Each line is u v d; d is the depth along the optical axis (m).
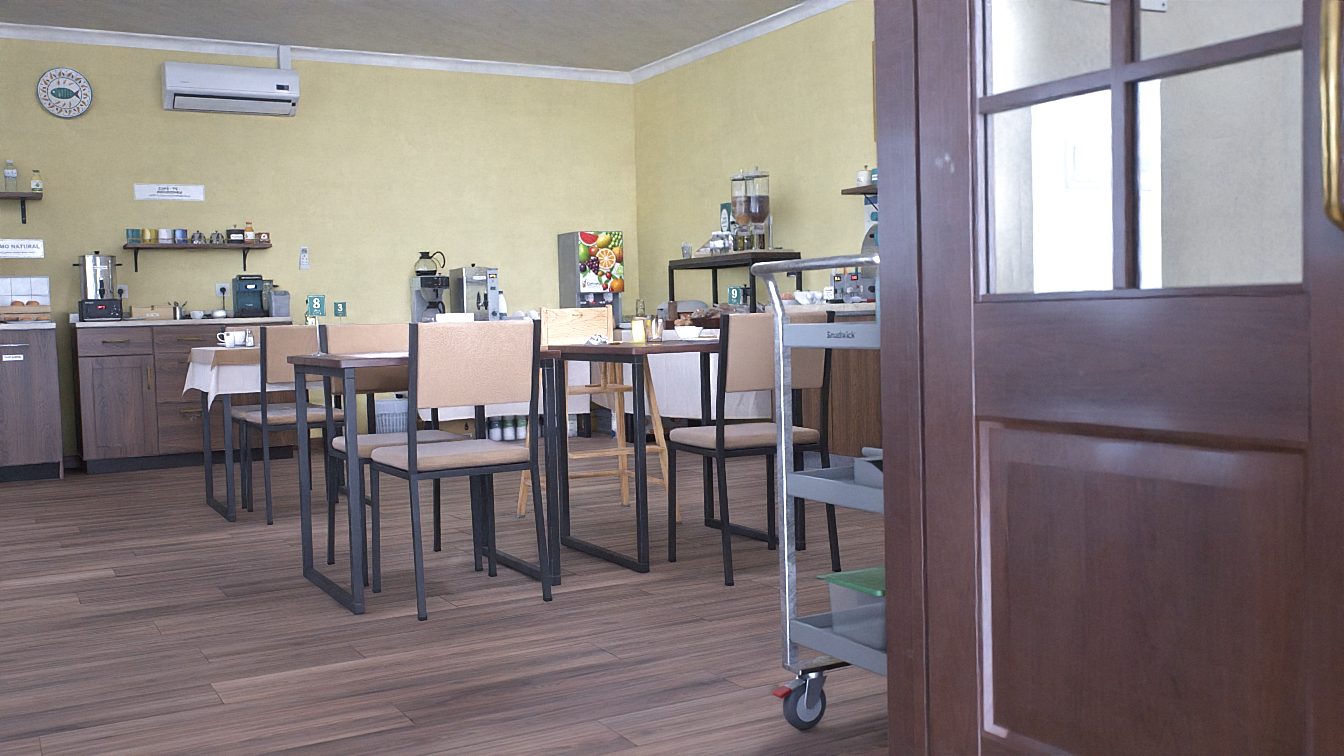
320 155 8.455
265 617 3.655
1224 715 1.448
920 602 1.946
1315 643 1.342
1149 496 1.523
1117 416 1.554
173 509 5.868
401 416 8.283
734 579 3.988
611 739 2.521
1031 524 1.692
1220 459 1.442
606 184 9.514
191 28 7.728
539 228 9.256
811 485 2.444
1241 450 1.420
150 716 2.757
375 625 3.520
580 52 8.748
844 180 7.343
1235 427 1.412
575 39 8.331
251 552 4.704
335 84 8.489
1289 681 1.381
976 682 1.794
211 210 8.124
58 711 2.813
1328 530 1.322
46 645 3.405
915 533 1.948
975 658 1.794
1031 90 1.654
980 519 1.775
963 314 1.779
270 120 8.288
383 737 2.573
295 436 7.884
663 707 2.715
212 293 8.143
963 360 1.784
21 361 7.058
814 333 2.410
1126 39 1.523
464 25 7.846
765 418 8.210
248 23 7.639
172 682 3.015
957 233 1.781
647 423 8.480
